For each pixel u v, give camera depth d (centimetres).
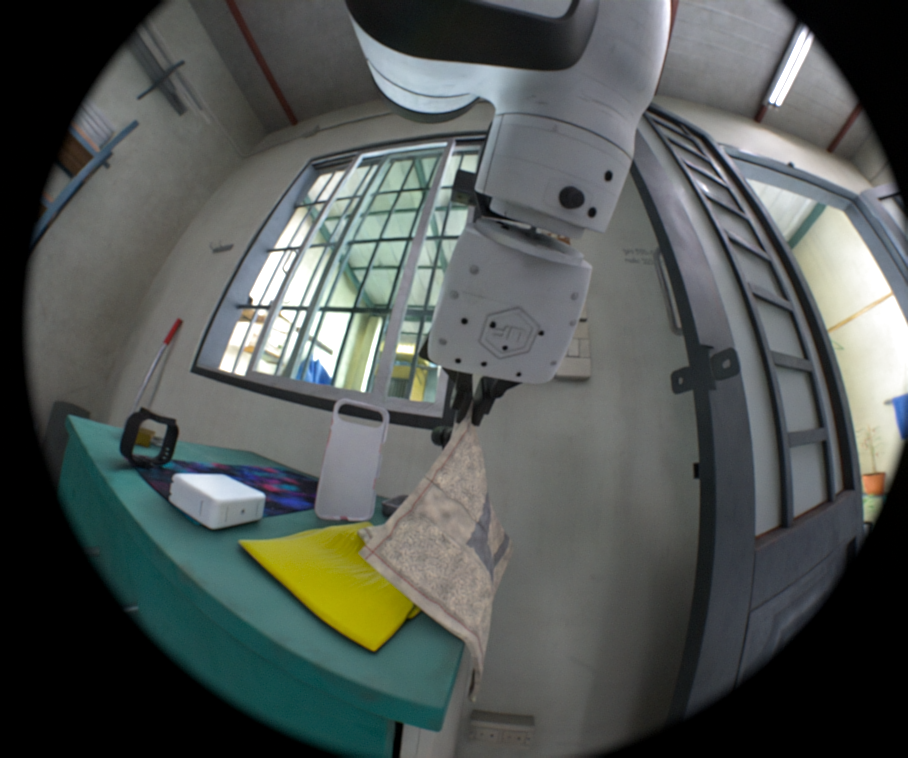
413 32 7.0
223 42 90.9
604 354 54.6
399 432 52.9
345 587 13.2
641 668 24.4
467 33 7.1
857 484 22.3
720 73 90.3
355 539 20.1
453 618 11.4
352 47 113.5
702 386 28.7
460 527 16.6
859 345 96.5
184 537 11.3
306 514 26.6
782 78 69.0
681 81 104.7
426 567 13.7
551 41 7.4
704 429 26.8
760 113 96.6
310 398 59.5
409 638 10.0
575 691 24.5
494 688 26.9
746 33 63.4
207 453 35.5
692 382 30.6
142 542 8.8
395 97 14.8
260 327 187.7
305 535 19.3
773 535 19.7
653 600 31.1
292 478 41.2
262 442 54.5
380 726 5.0
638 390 50.1
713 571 16.8
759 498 23.4
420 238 78.7
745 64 78.4
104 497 10.2
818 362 37.5
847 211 74.6
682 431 44.8
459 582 13.5
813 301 43.0
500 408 52.7
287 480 38.7
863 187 71.1
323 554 16.9
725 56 80.4
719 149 74.1
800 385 33.3
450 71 9.2
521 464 47.4
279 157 130.6
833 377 33.7
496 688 26.9
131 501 11.0
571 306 17.1
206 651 6.1
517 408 52.3
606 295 60.7
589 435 47.9
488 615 13.3
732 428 24.6
